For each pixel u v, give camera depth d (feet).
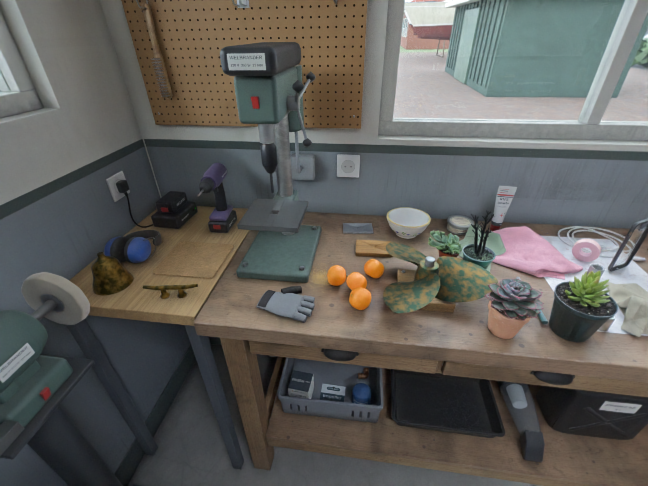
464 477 4.394
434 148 3.794
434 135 3.876
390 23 3.352
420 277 2.879
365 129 3.793
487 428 4.122
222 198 3.979
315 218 4.304
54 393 2.350
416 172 3.977
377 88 3.544
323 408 4.152
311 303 2.884
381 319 2.792
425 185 4.049
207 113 3.873
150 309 2.937
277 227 2.948
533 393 4.514
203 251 3.674
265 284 3.201
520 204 4.009
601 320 2.358
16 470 2.913
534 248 3.444
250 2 3.221
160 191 4.641
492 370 2.862
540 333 2.638
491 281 2.846
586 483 3.644
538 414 4.270
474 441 4.004
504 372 2.854
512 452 3.894
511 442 3.988
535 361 2.479
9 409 2.086
